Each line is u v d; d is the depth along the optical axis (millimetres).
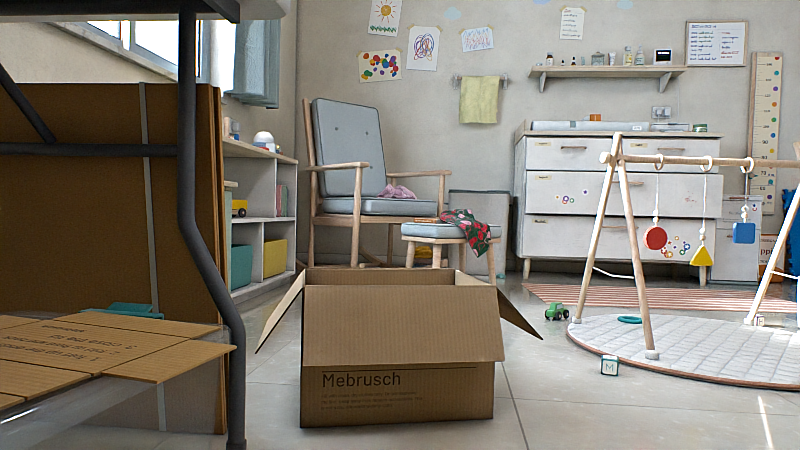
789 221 1646
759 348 1483
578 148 3011
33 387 372
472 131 3572
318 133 2995
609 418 996
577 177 2964
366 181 3123
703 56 3394
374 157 3199
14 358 433
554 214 3060
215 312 845
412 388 946
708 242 2958
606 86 3471
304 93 3680
